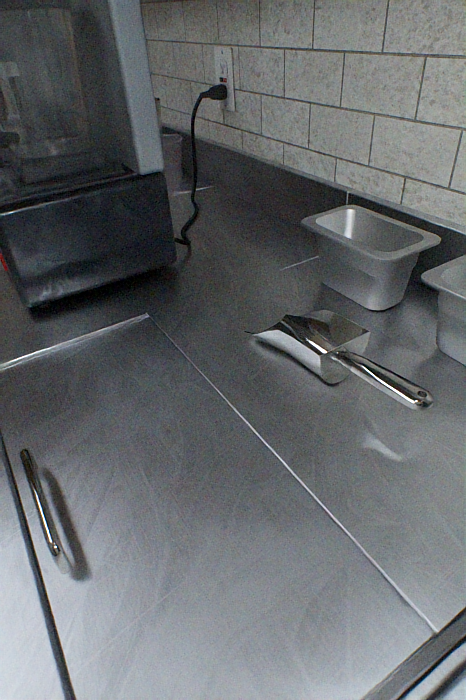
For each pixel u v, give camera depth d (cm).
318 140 81.6
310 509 40.3
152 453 46.4
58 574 37.1
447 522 37.8
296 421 47.6
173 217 100.1
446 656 31.8
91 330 64.2
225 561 37.1
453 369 55.0
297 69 80.0
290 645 32.1
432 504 39.1
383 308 65.0
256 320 63.1
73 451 47.3
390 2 61.6
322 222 69.8
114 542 39.0
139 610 34.5
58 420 51.0
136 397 53.3
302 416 48.1
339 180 80.7
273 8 79.8
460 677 30.9
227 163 106.5
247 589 35.2
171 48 113.6
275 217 96.6
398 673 30.1
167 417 50.4
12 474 47.4
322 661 31.2
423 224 66.7
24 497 43.2
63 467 45.7
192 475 44.0
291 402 49.9
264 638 32.5
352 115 73.3
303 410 48.8
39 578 38.6
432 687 30.5
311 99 79.6
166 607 34.6
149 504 41.7
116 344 62.0
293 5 75.8
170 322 64.0
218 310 65.7
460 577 34.3
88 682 31.1
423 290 69.8
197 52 104.5
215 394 52.9
